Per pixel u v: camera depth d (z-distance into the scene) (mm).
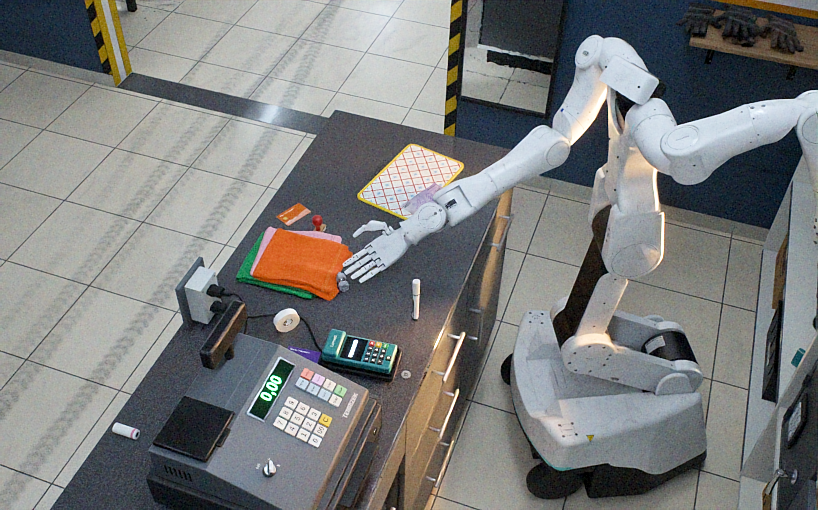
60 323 3414
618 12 3318
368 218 2507
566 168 3897
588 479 2825
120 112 4403
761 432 2977
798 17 3096
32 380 3218
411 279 2338
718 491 2925
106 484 1894
